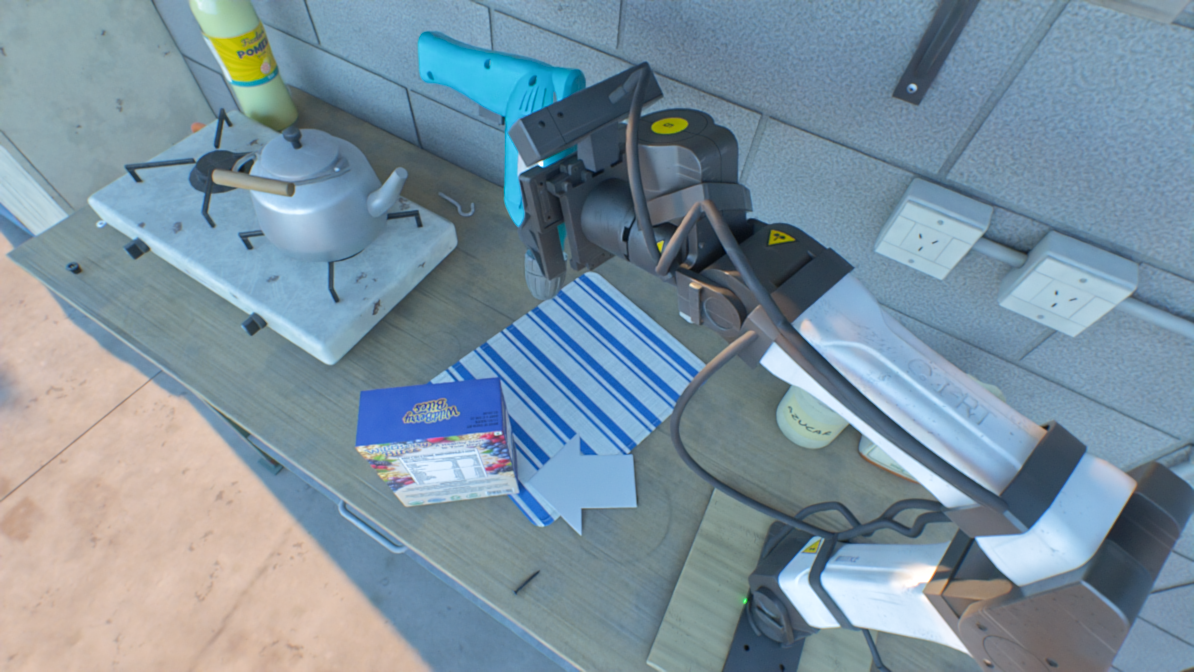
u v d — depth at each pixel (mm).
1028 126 555
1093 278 574
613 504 737
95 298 878
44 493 1565
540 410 807
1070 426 770
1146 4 293
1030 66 522
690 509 744
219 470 1625
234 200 911
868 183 681
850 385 291
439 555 697
